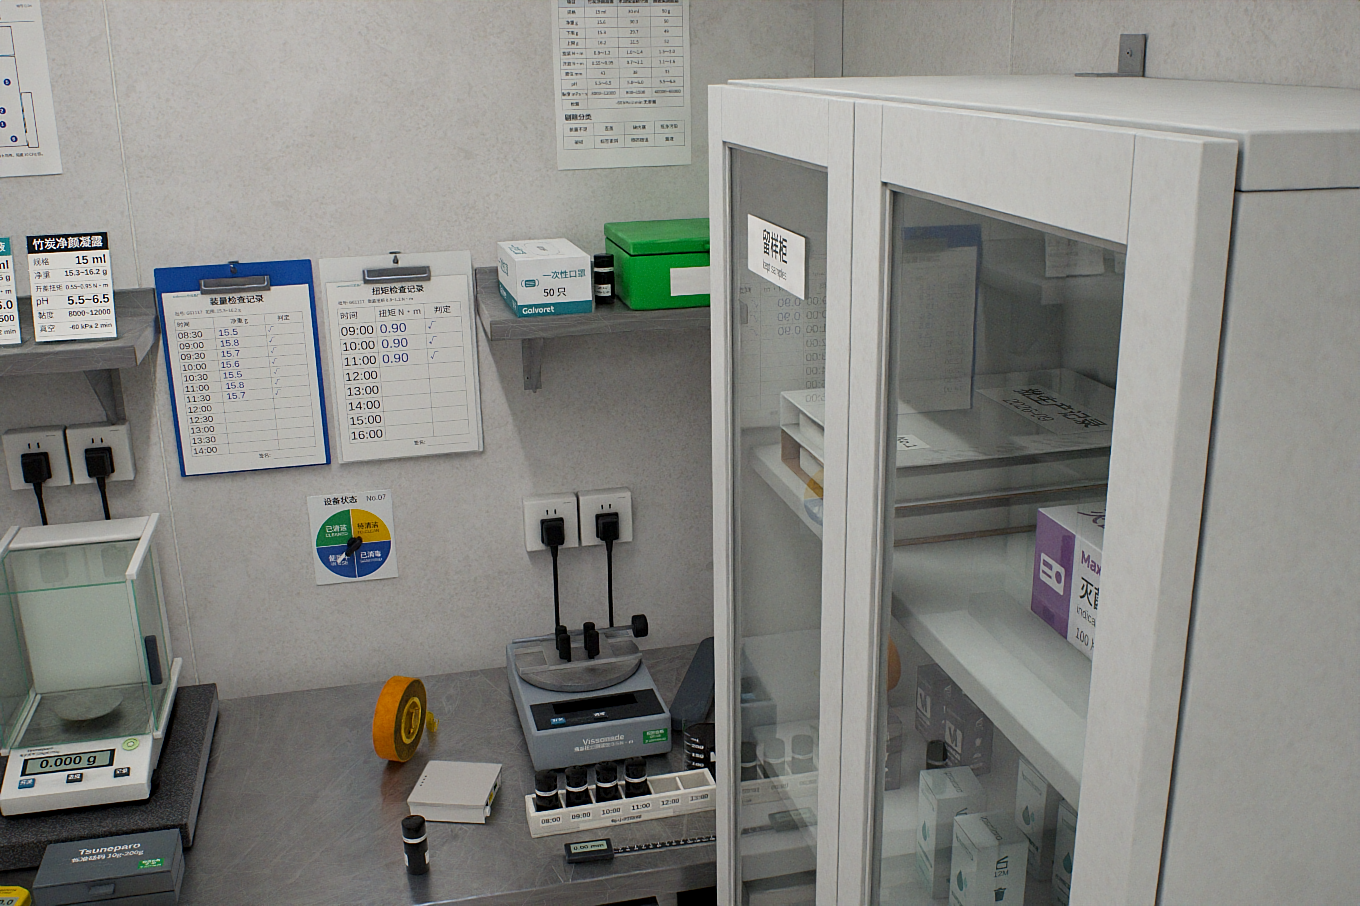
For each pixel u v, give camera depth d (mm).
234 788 1816
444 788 1752
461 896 1579
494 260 2008
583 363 2089
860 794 1002
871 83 1104
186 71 1827
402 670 2168
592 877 1613
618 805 1713
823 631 1057
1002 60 1511
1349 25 969
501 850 1670
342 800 1786
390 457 2045
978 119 712
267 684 2119
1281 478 576
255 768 1867
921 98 831
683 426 2161
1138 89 937
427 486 2087
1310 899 658
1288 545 588
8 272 1701
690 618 2266
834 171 939
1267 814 633
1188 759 610
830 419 996
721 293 1277
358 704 2049
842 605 1006
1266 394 561
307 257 1941
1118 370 597
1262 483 574
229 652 2088
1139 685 602
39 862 1626
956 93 886
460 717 2005
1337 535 593
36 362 1684
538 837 1697
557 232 2019
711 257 1302
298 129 1886
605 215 2029
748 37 2001
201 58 1826
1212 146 522
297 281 1936
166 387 1946
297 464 2013
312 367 1975
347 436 2019
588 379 2099
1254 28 1076
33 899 1573
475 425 2062
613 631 2072
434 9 1882
